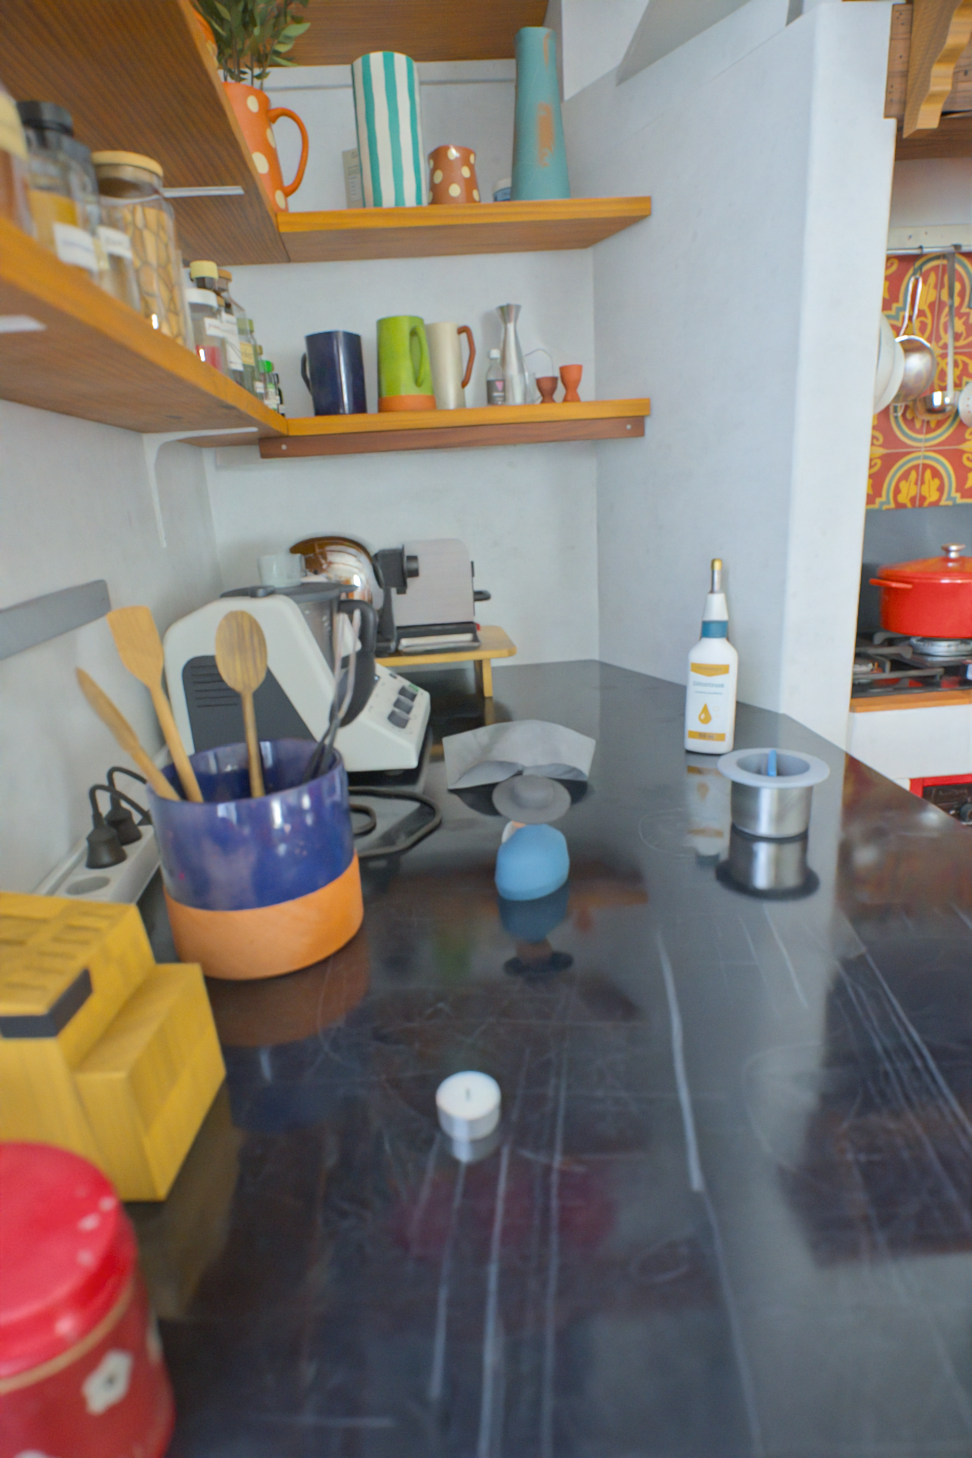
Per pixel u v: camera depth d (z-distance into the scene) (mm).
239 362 1055
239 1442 335
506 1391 348
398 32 1686
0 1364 278
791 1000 592
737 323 1234
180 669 1057
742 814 866
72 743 859
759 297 1186
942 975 610
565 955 666
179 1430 341
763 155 1135
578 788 1026
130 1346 311
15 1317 277
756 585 1295
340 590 1152
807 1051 540
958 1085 502
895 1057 529
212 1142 494
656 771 1068
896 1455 317
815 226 1090
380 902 771
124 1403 310
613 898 752
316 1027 595
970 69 1043
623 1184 447
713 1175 449
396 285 1527
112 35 746
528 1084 525
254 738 753
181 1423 344
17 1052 424
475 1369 358
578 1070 535
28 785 753
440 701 1489
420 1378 355
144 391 768
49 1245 301
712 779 1029
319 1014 610
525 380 1521
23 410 813
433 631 1528
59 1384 288
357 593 1393
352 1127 499
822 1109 490
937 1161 449
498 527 1672
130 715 1046
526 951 675
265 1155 481
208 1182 465
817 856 808
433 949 687
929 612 1525
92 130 930
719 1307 378
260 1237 428
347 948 696
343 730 1081
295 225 1323
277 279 1511
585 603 1732
